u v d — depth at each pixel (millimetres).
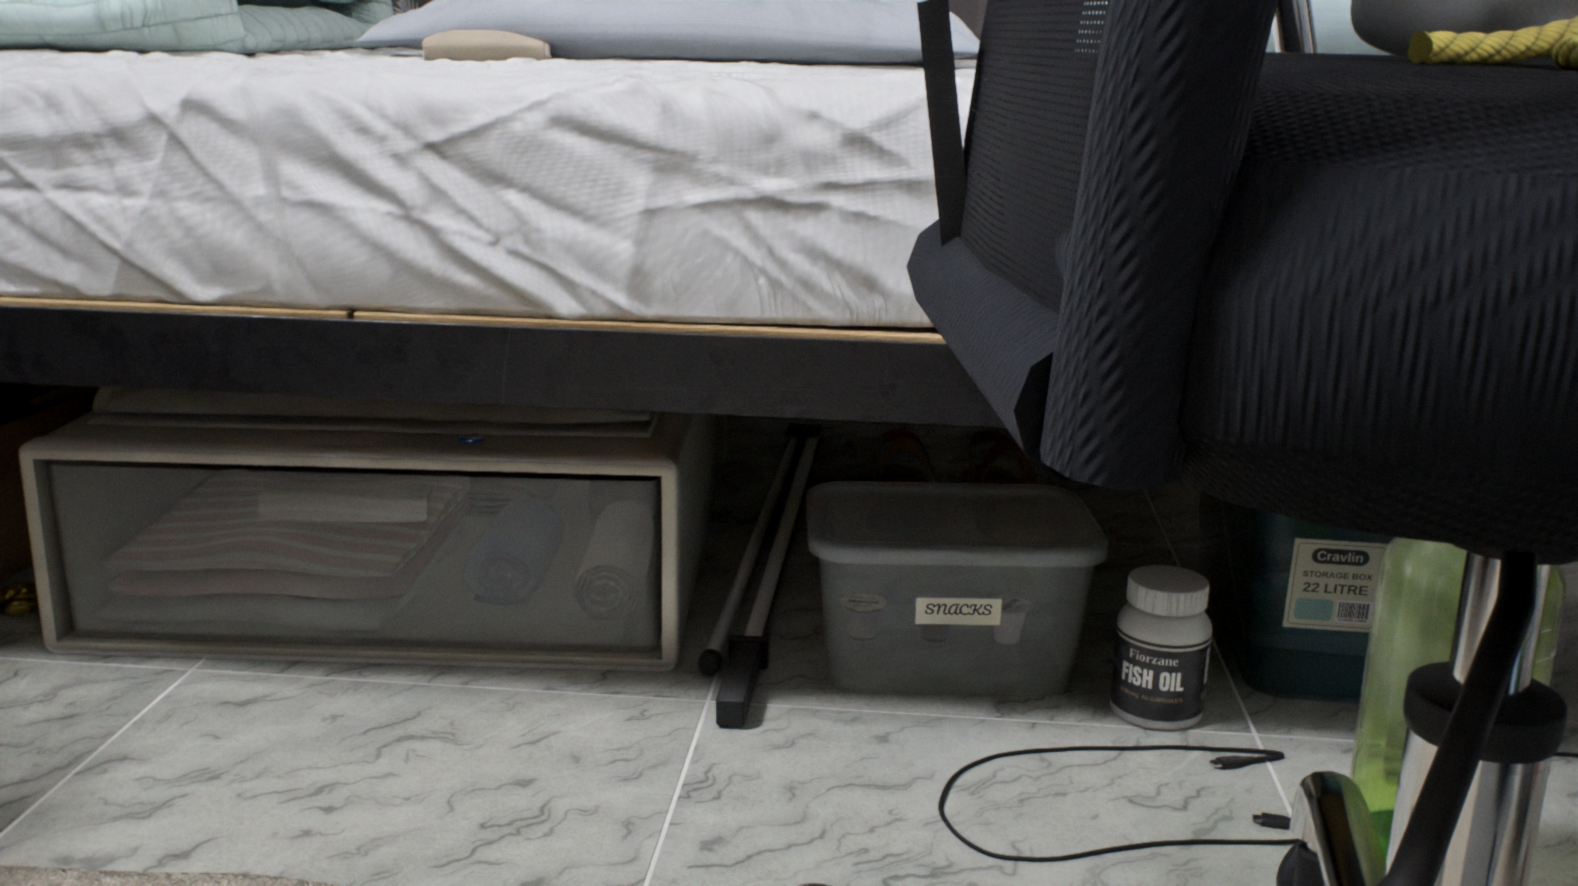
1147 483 310
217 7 1295
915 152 976
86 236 1042
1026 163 379
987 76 444
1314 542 1181
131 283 1055
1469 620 529
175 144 1019
